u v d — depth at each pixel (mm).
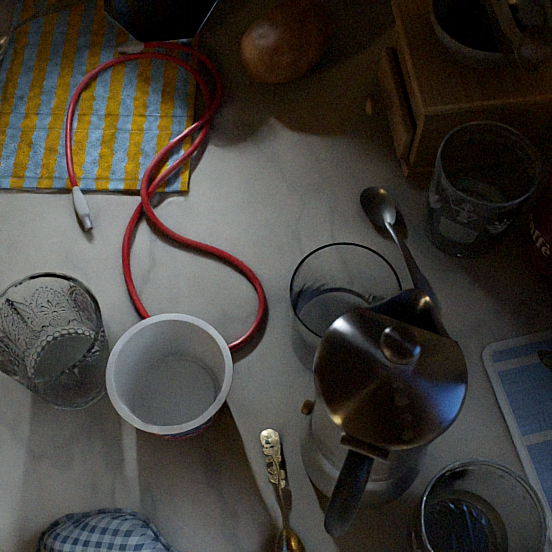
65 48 798
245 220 711
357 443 439
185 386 639
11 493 605
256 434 624
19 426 628
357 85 779
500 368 644
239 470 611
